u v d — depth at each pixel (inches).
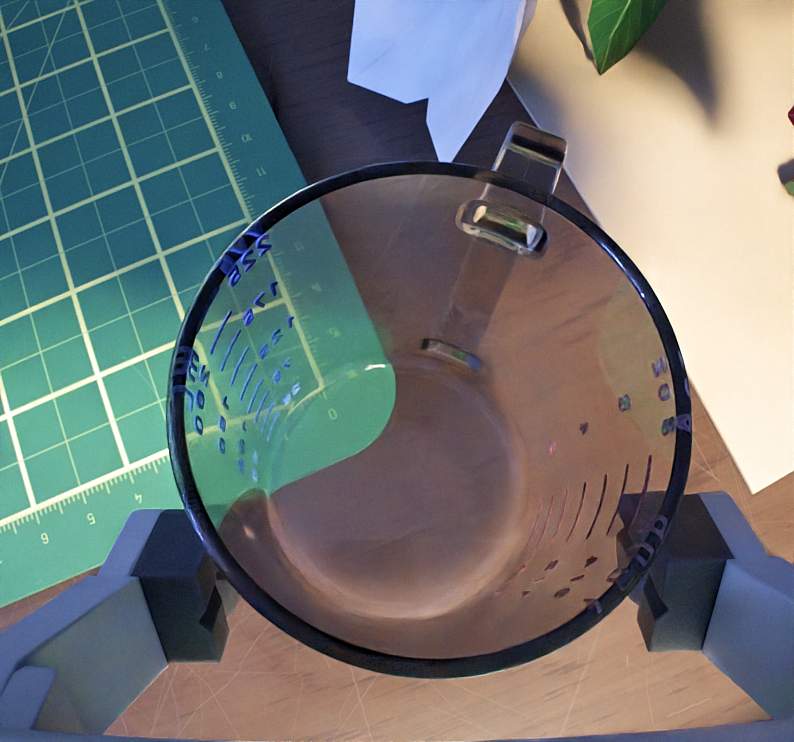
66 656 3.18
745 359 6.95
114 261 6.99
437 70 6.83
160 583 3.57
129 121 7.52
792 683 3.16
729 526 3.63
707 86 8.02
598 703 5.96
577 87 7.93
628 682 6.02
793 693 3.16
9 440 6.40
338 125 7.71
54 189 7.24
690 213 7.45
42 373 6.61
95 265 6.97
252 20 8.18
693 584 3.50
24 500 6.23
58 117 7.53
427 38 6.93
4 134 7.45
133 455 6.40
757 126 7.87
